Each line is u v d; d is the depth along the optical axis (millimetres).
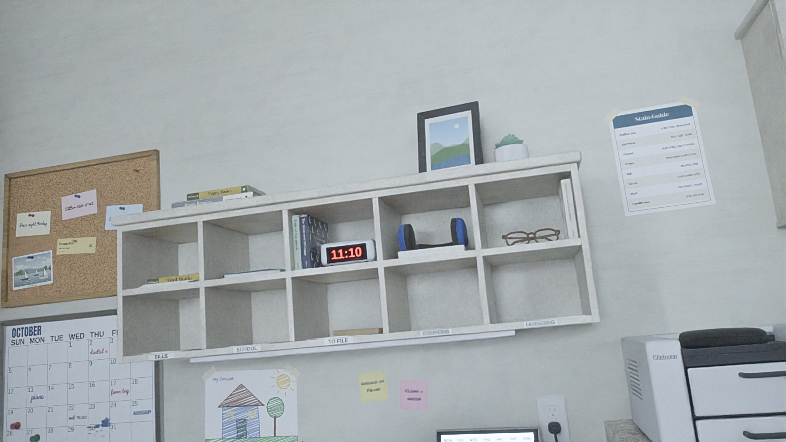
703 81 1579
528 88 1679
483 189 1462
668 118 1584
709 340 1161
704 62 1586
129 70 1984
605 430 1488
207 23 1946
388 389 1634
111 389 1803
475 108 1563
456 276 1630
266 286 1630
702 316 1492
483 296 1352
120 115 1964
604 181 1595
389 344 1410
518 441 1370
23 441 1841
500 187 1457
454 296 1622
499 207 1633
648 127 1591
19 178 1998
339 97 1802
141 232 1614
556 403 1530
